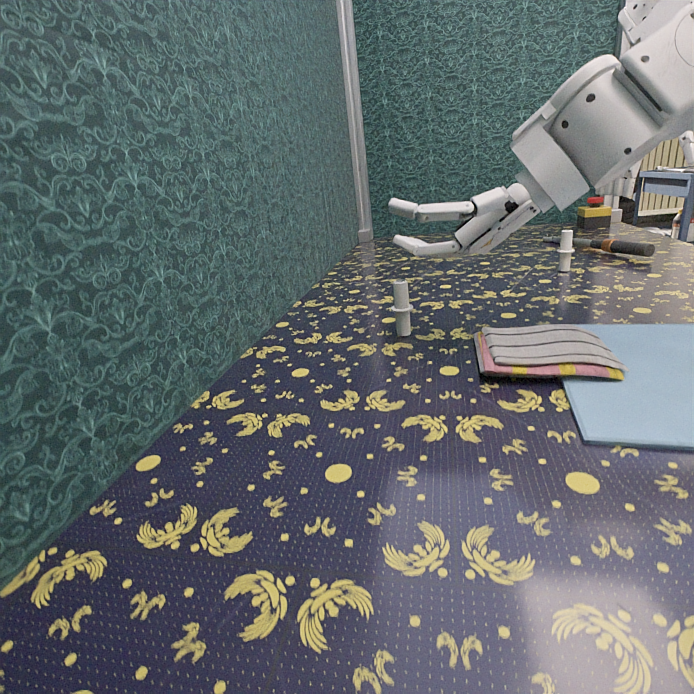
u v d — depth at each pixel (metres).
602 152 0.386
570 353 0.410
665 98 0.349
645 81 0.355
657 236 0.957
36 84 0.281
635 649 0.183
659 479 0.273
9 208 0.261
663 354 0.422
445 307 0.654
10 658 0.211
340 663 0.192
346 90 1.228
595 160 0.394
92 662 0.205
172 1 0.430
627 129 0.370
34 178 0.278
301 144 0.828
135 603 0.233
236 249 0.556
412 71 1.209
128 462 0.356
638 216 2.618
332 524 0.272
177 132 0.434
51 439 0.286
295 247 0.780
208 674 0.194
